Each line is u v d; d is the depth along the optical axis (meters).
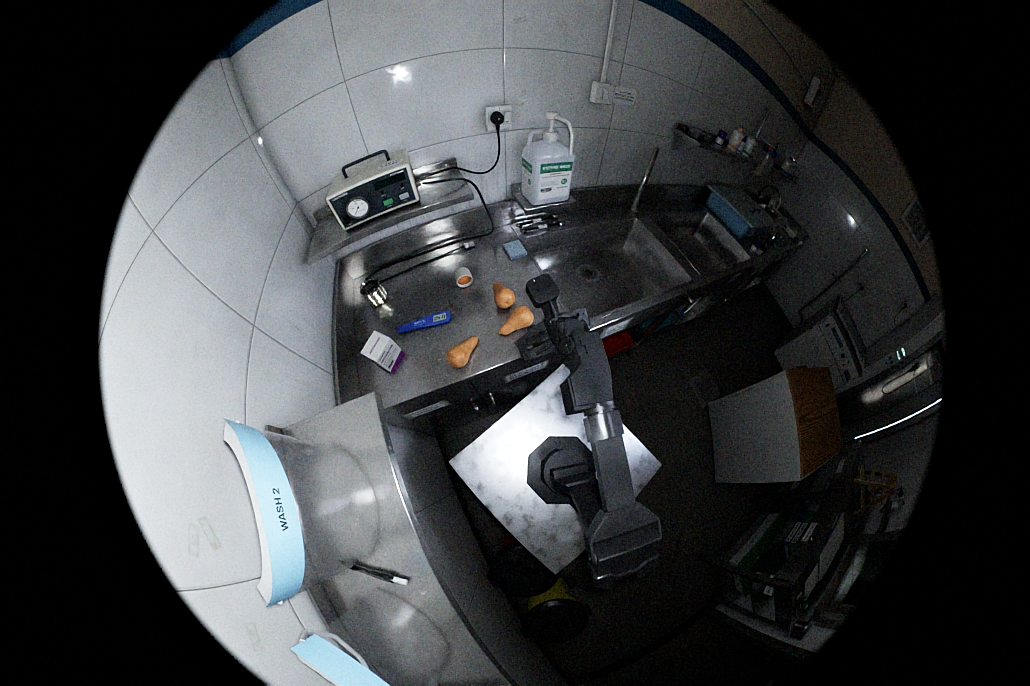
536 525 0.583
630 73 0.470
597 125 0.679
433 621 0.190
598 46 0.368
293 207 0.466
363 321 0.779
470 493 1.299
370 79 0.303
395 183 0.488
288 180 0.409
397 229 0.797
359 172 0.463
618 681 0.541
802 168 0.917
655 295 0.853
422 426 1.014
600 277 1.161
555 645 0.805
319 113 0.306
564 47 0.371
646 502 1.267
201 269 0.152
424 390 0.683
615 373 1.645
